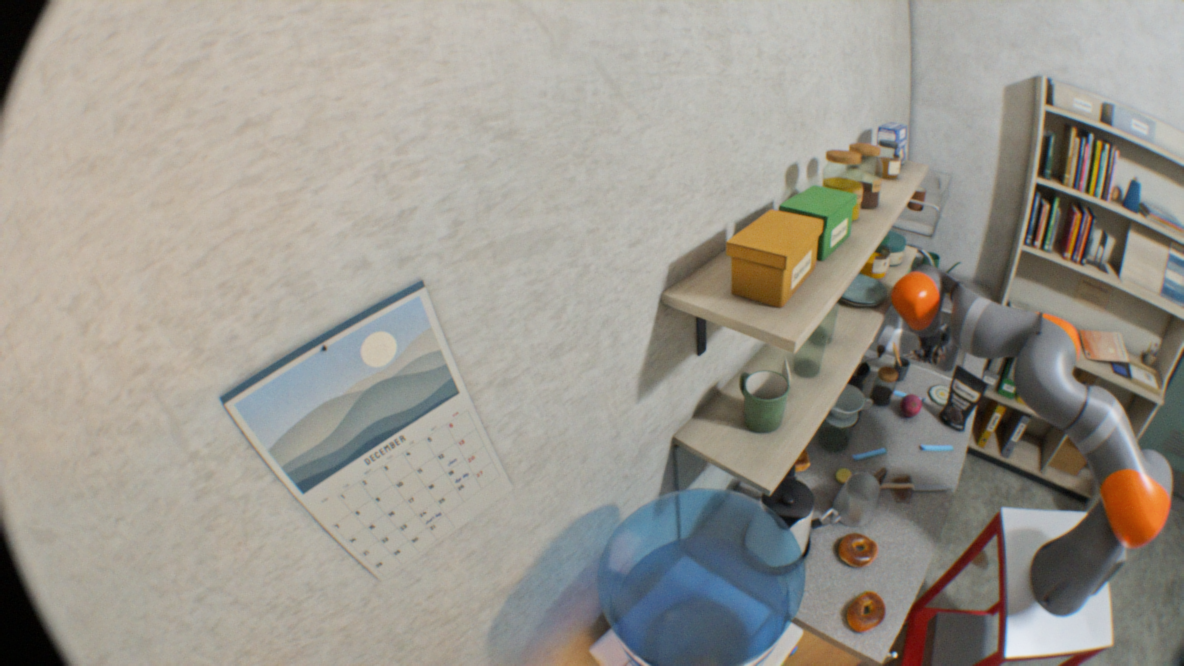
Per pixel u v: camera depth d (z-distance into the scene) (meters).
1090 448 0.483
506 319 0.442
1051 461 1.537
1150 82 0.607
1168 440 0.993
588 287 0.514
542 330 0.483
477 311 0.414
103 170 0.127
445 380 0.403
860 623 0.708
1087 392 0.501
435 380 0.395
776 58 0.663
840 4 0.814
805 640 0.807
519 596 0.604
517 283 0.439
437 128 0.325
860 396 1.112
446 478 0.435
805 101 0.788
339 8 0.224
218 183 0.207
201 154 0.190
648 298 0.603
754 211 0.750
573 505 0.628
